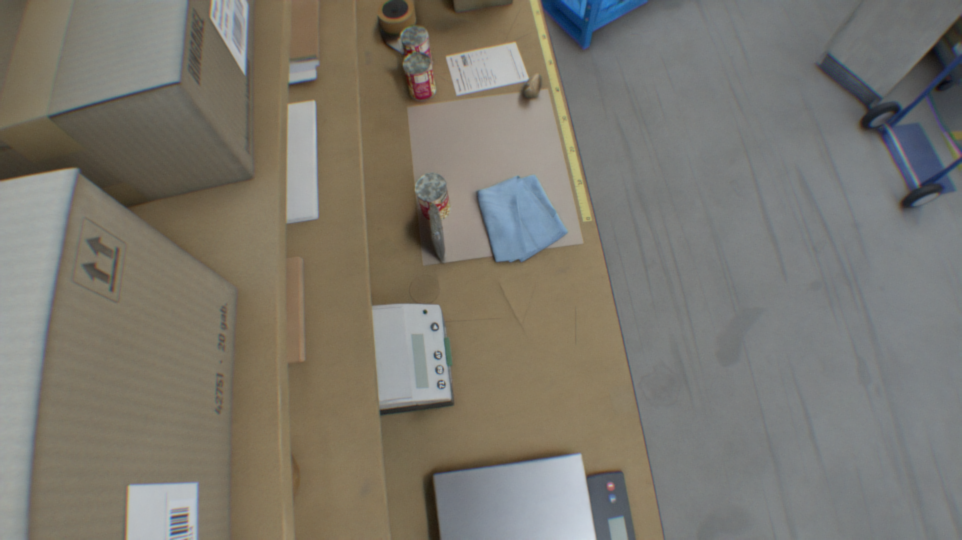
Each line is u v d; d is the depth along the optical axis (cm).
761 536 184.8
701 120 247.1
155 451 29.0
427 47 142.3
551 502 104.5
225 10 44.4
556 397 117.4
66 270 23.6
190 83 35.8
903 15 200.6
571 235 130.4
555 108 143.6
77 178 24.6
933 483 187.3
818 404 200.4
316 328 77.7
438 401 106.6
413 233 132.0
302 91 92.8
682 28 267.4
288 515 37.5
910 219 226.7
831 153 239.5
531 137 140.4
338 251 81.8
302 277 80.2
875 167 236.5
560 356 120.5
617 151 242.1
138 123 36.3
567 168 137.0
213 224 44.9
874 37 218.5
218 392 37.4
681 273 221.1
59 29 36.2
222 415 37.6
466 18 156.0
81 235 24.8
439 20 156.0
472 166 137.8
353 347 76.6
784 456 194.3
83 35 35.9
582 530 102.5
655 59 260.4
